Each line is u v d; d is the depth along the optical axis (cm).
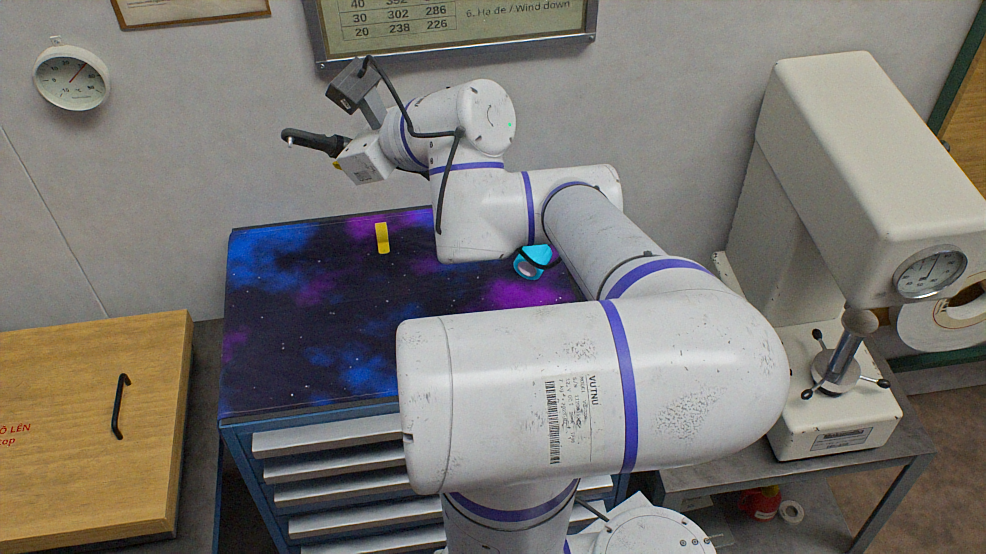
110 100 137.6
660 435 54.2
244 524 209.1
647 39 144.3
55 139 141.5
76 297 169.4
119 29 128.8
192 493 146.7
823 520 206.5
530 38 139.3
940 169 127.7
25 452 140.3
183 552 139.7
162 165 148.7
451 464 53.7
